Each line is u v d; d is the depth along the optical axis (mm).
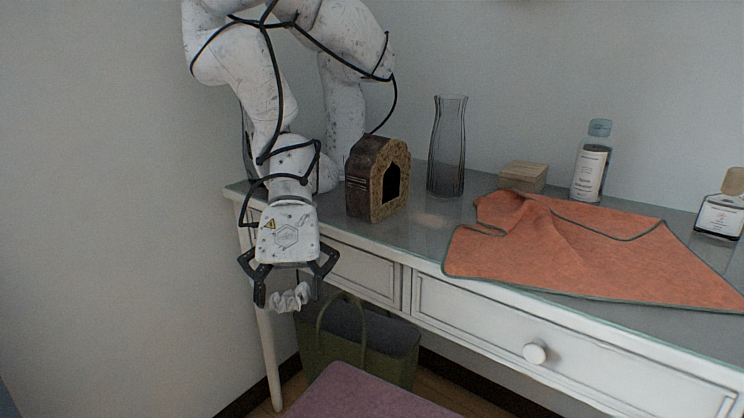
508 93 924
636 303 517
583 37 799
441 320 678
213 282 1034
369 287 764
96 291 815
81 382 836
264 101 655
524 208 736
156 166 848
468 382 1294
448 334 685
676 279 561
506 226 693
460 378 1310
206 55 624
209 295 1034
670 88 742
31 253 714
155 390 978
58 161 712
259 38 618
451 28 954
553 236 644
